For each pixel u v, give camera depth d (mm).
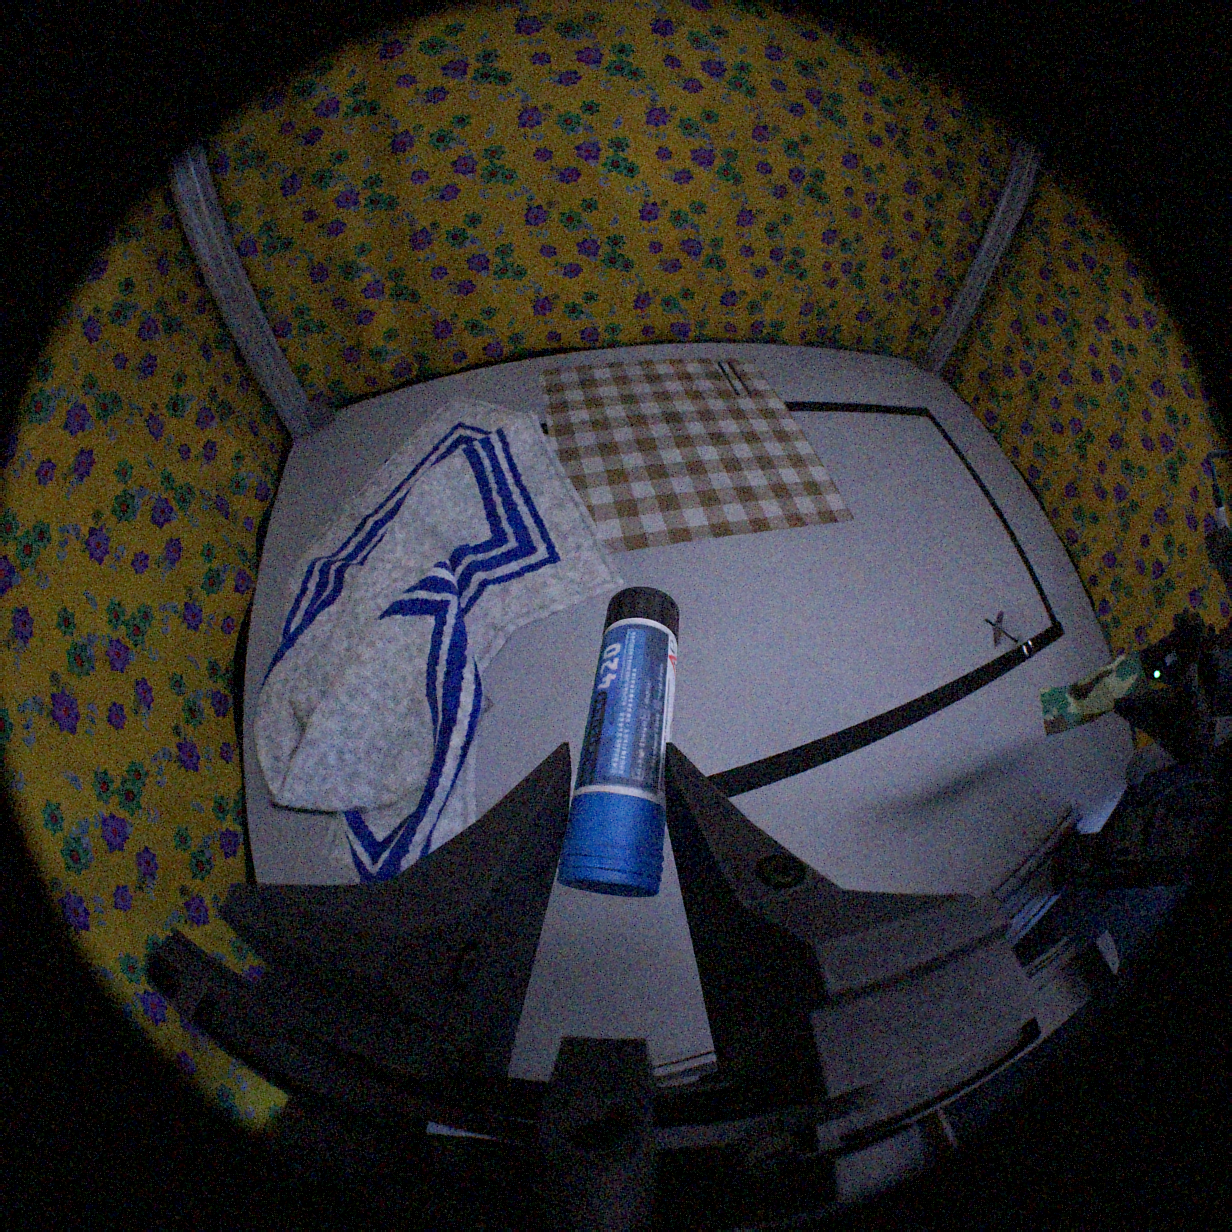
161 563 251
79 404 102
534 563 419
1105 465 348
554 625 398
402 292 428
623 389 547
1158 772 794
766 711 369
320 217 268
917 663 391
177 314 203
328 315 409
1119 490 337
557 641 392
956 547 462
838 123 237
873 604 419
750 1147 95
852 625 407
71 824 79
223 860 244
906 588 430
